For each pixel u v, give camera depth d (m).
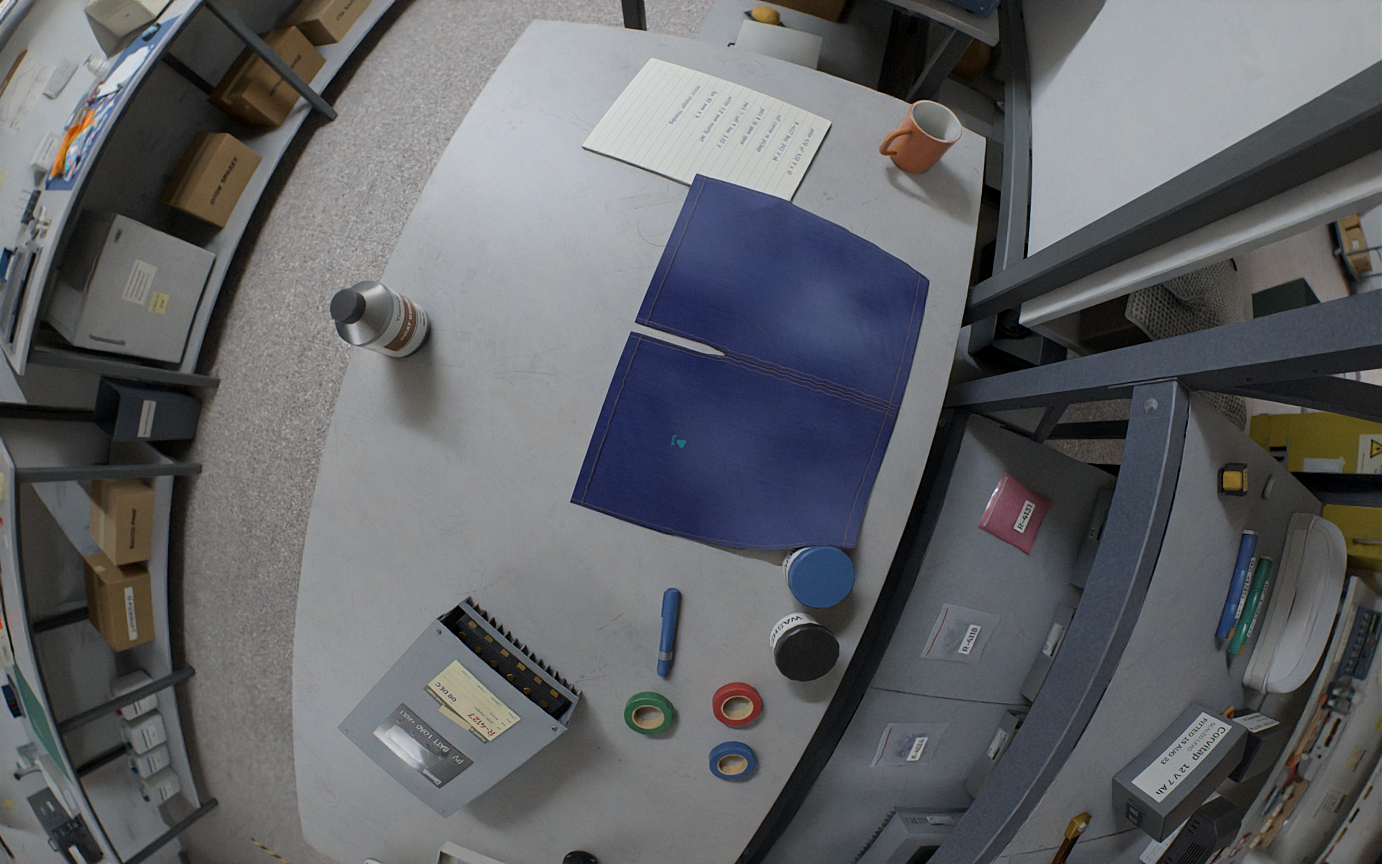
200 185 1.041
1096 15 0.341
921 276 0.580
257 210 1.389
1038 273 0.449
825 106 0.593
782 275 0.580
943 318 0.581
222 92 1.004
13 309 0.425
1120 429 0.829
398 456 0.574
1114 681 0.296
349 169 1.392
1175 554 0.301
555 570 0.569
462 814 0.552
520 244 0.584
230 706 1.308
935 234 0.585
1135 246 0.312
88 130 0.460
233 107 1.083
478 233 0.585
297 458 1.351
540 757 0.558
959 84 1.179
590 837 0.551
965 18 0.521
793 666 0.502
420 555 0.569
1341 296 1.399
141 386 1.101
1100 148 0.380
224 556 1.336
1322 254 1.410
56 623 0.823
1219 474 0.298
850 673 0.768
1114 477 0.752
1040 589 0.744
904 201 0.587
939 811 0.709
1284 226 0.146
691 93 0.587
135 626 1.071
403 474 0.573
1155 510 0.304
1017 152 0.543
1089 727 0.294
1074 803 0.290
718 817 0.554
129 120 0.800
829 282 0.579
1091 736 0.294
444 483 0.573
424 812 0.551
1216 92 0.183
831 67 1.198
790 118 0.586
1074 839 0.277
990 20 0.522
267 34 1.014
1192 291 0.392
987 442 0.754
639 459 0.571
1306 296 0.880
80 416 1.018
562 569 0.569
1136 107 0.305
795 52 1.102
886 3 0.571
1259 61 0.117
